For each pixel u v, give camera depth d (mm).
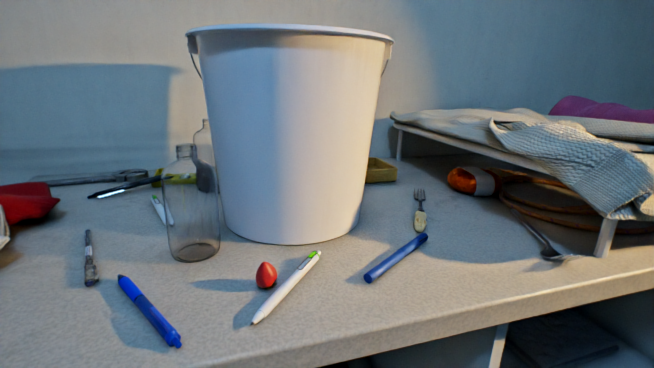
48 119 682
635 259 426
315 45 352
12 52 635
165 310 314
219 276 368
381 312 318
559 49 1009
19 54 639
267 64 356
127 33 679
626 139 570
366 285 359
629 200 360
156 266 384
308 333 290
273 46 349
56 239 439
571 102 791
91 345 272
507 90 996
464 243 456
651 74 1155
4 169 684
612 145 385
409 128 778
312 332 291
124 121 723
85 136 709
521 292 354
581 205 585
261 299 332
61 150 704
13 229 463
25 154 687
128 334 284
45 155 698
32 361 255
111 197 589
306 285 356
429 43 880
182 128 761
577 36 1015
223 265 389
